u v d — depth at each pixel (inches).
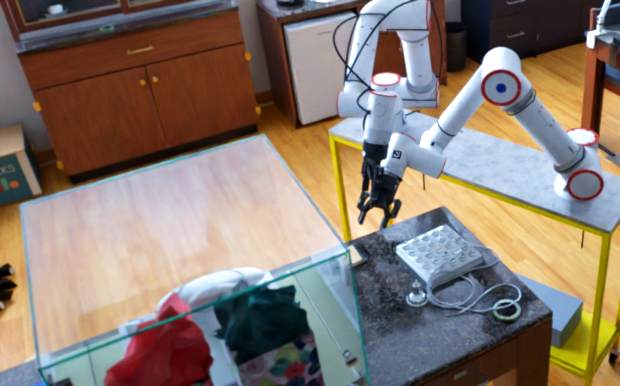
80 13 146.53
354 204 150.69
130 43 147.86
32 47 137.29
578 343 105.24
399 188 155.94
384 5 87.54
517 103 77.05
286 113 182.55
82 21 148.57
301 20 168.15
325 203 150.99
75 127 149.31
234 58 162.91
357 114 80.19
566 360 102.38
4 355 113.09
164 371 49.65
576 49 223.52
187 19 151.82
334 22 169.14
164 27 150.41
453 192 154.61
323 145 172.03
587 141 87.03
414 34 89.75
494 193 92.98
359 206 82.67
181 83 158.42
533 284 110.77
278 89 182.19
